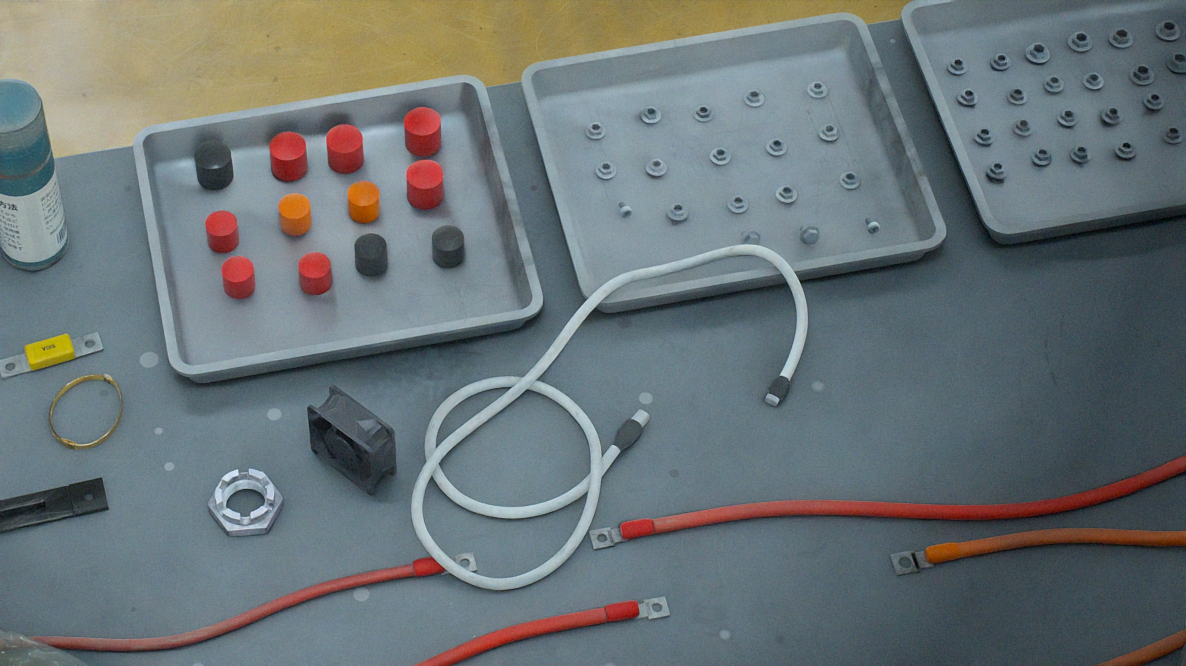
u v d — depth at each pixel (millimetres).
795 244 2152
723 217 2171
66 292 2152
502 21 3274
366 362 2102
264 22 3287
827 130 2220
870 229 2148
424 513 2018
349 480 2038
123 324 2132
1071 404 2055
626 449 2045
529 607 1968
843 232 2157
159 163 2219
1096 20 2280
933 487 2016
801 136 2217
